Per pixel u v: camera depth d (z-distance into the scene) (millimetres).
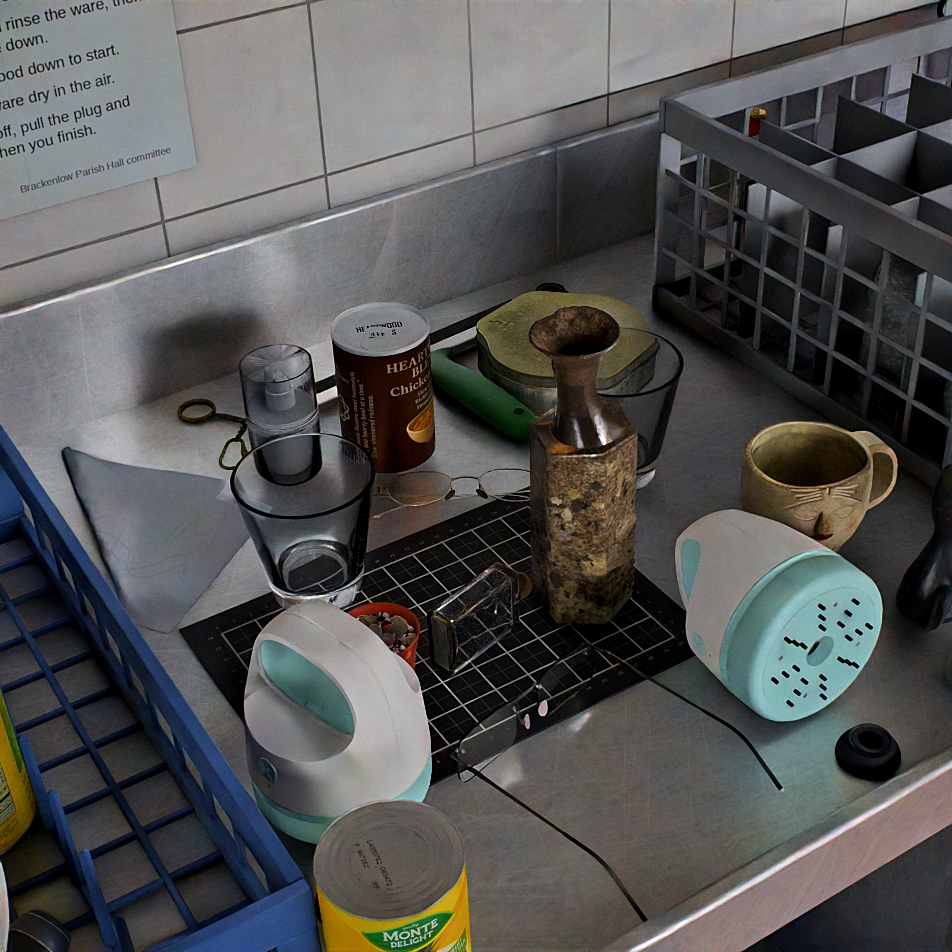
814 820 873
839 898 1419
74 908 840
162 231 1214
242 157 1220
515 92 1337
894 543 1078
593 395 929
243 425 1225
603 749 925
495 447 1195
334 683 861
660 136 1273
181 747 884
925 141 1284
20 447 1220
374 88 1256
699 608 920
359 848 740
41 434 1228
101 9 1092
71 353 1206
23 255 1159
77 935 825
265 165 1236
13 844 869
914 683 962
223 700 972
